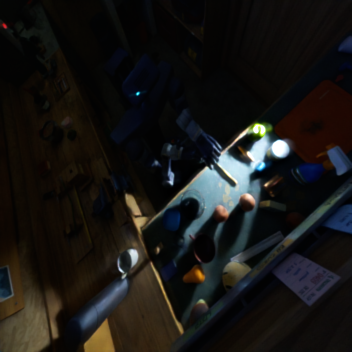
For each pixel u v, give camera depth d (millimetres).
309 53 1069
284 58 1250
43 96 1160
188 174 1650
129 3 2250
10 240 686
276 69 1357
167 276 672
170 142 1529
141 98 554
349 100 666
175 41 1945
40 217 879
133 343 618
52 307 696
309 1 948
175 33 1844
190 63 1983
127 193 927
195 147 641
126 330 636
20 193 865
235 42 1574
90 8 2013
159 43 2281
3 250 644
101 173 751
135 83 539
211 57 1707
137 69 536
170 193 1650
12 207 769
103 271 726
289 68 1256
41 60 1357
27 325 602
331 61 731
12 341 544
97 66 2530
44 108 1118
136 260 683
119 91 692
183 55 2049
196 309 543
